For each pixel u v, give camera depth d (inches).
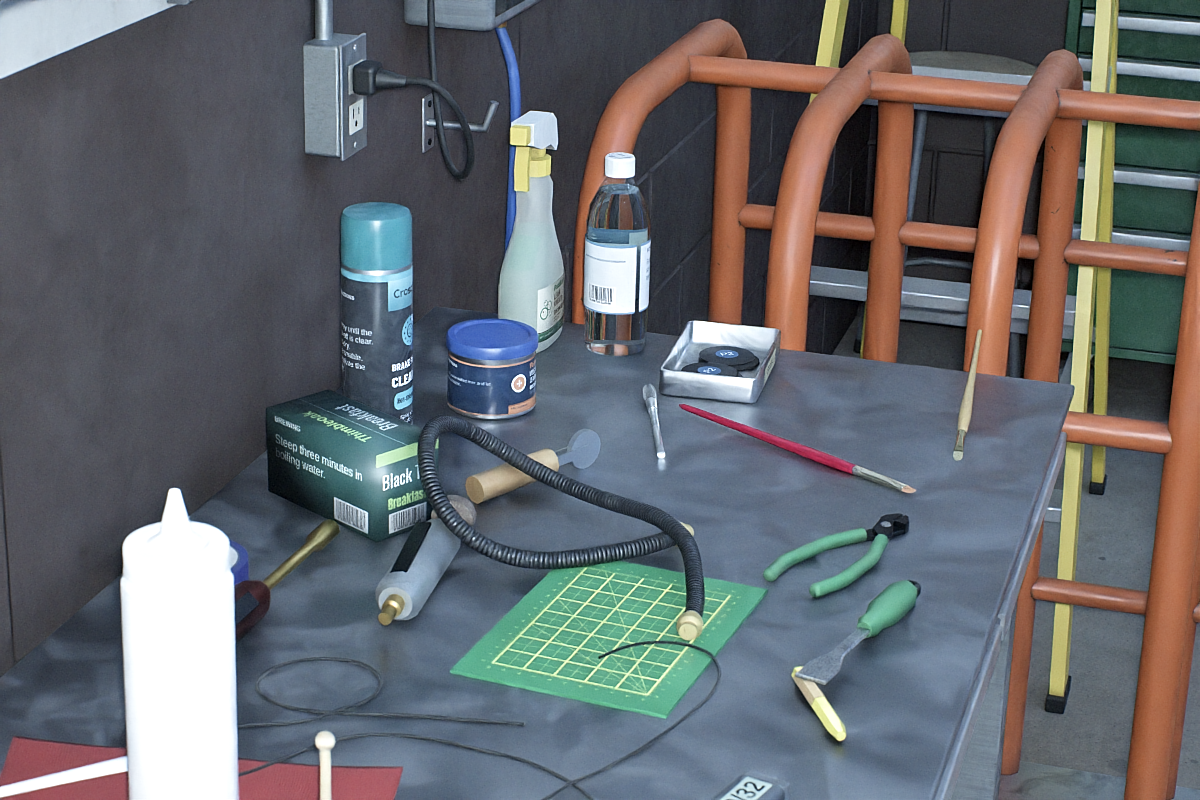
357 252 85.19
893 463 89.41
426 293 105.80
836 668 72.40
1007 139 104.88
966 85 113.50
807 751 68.90
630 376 97.34
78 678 71.85
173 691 59.39
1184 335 100.89
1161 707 106.51
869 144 210.02
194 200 82.17
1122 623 158.44
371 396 86.94
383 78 89.77
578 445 87.61
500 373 91.69
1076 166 126.46
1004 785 137.80
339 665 73.10
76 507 76.69
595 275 98.19
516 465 84.95
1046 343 129.61
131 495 80.37
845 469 88.33
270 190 88.20
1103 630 157.39
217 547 59.20
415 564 76.47
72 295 74.67
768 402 95.00
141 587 58.68
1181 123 111.01
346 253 85.57
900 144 128.33
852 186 204.59
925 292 147.14
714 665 73.76
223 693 60.17
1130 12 179.85
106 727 69.10
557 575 79.26
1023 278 209.91
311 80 89.77
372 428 82.74
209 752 60.34
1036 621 158.39
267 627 75.36
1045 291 128.64
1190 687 150.16
